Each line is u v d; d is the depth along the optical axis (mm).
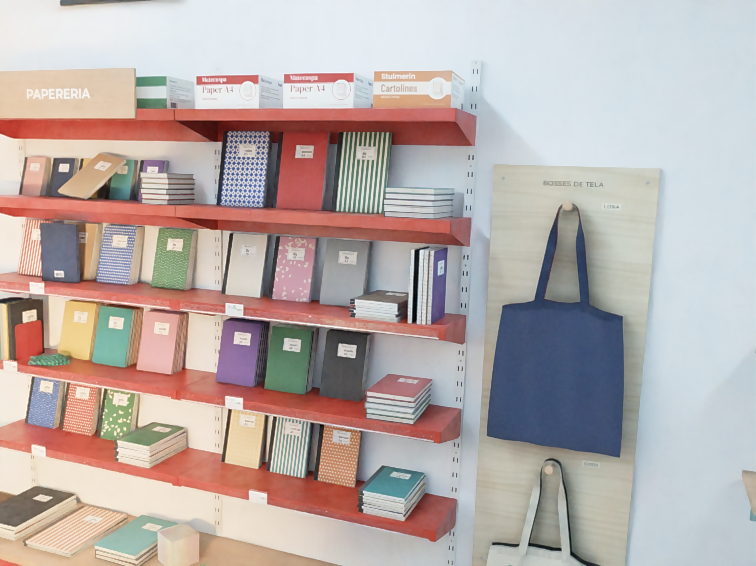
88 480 2876
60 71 2347
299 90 2080
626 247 2020
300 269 2353
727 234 1941
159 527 2603
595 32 1996
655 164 1983
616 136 2010
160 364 2537
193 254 2524
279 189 2317
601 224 2037
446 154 2190
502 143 2125
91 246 2649
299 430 2443
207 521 2689
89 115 2327
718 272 1960
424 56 2177
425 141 2193
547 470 2074
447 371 2275
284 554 2544
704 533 2058
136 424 2753
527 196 2101
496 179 2127
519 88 2088
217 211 2214
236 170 2376
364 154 2220
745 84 1882
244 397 2300
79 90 2328
